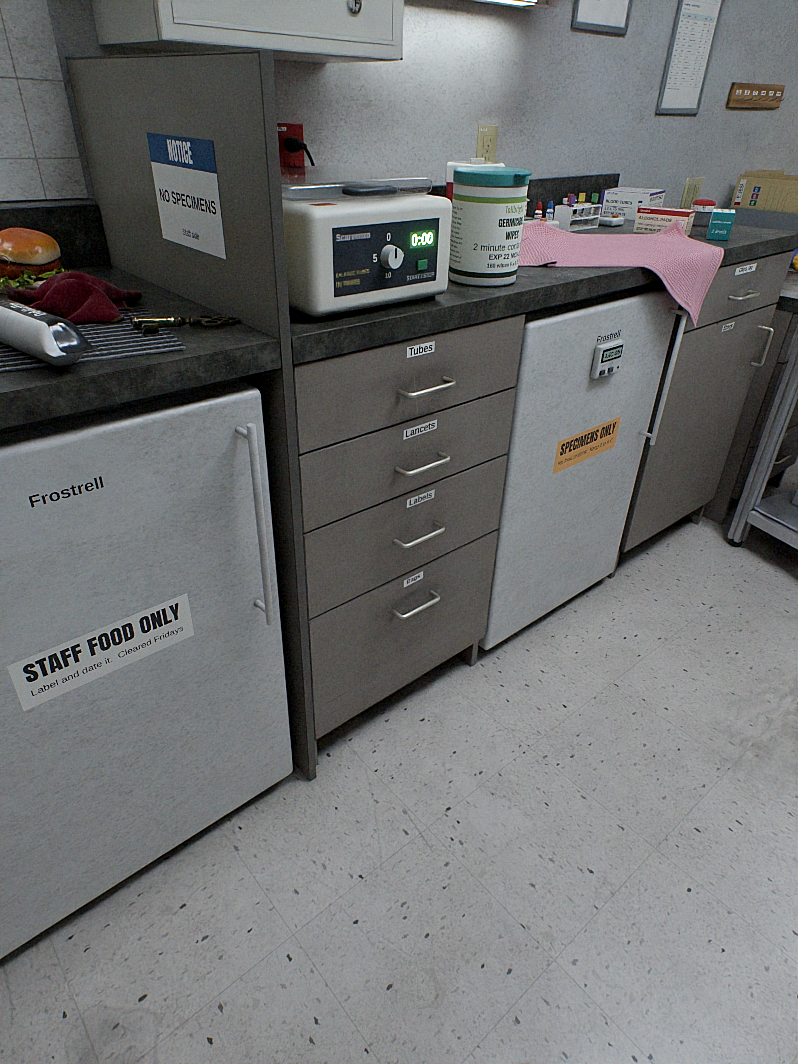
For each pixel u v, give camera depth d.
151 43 1.053
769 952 1.136
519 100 1.767
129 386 0.797
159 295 1.085
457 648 1.561
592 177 2.047
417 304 1.083
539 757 1.455
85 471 0.815
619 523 1.860
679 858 1.270
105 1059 0.990
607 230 1.796
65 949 1.112
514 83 1.734
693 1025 1.044
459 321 1.110
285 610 1.194
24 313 0.770
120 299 1.002
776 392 2.058
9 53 1.069
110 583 0.901
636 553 2.141
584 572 1.846
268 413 0.998
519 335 1.232
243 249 0.899
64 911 1.102
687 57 2.124
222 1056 0.994
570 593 1.844
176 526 0.930
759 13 2.277
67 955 1.104
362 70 1.455
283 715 1.256
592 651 1.746
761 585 2.012
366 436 1.088
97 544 0.865
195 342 0.881
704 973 1.105
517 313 1.196
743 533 2.155
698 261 1.506
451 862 1.249
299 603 1.143
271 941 1.126
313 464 1.038
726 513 2.294
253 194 0.838
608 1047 1.016
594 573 1.891
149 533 0.907
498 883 1.218
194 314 0.996
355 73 1.448
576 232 1.757
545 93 1.815
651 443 1.692
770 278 1.811
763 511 2.082
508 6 1.628
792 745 1.505
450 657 1.557
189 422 0.877
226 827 1.298
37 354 0.759
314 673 1.255
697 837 1.308
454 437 1.233
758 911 1.193
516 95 1.754
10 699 0.879
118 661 0.962
